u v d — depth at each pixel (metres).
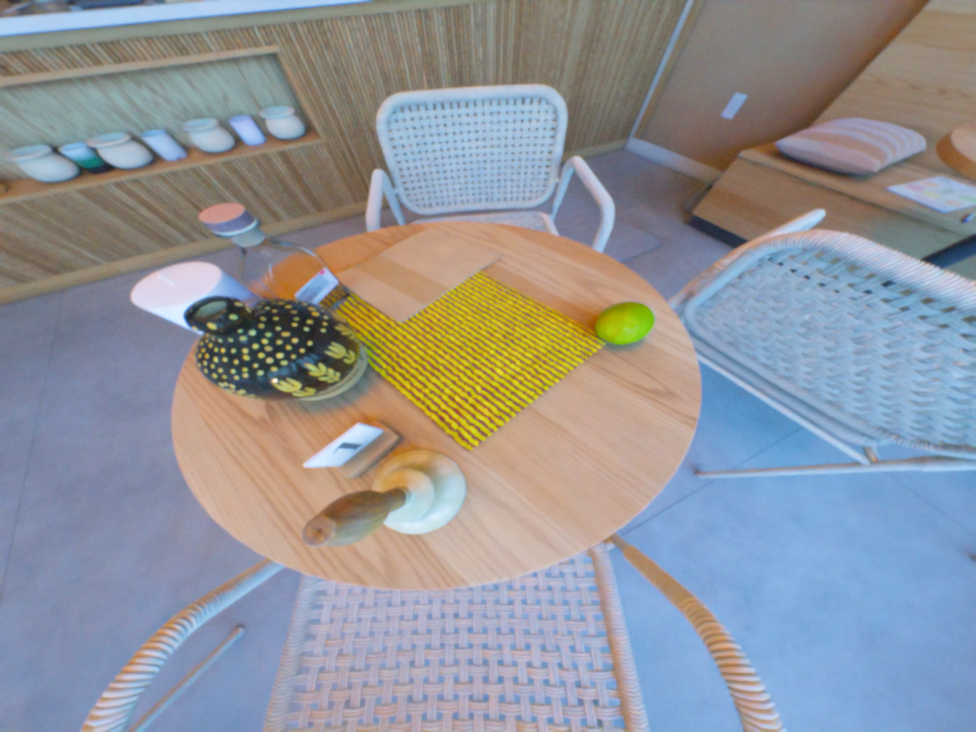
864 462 0.533
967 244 0.707
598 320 0.305
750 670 0.238
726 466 0.898
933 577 0.736
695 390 0.292
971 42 0.921
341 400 0.296
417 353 0.321
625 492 0.241
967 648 0.664
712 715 0.618
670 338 0.329
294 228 1.657
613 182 1.897
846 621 0.695
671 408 0.282
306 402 0.295
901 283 0.317
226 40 0.985
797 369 0.514
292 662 0.382
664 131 1.891
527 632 0.698
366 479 0.252
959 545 0.772
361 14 1.058
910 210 0.963
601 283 0.382
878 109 1.125
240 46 1.010
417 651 0.399
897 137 1.007
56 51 0.873
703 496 0.853
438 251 0.418
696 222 1.568
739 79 1.481
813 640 0.678
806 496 0.846
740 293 0.498
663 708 0.625
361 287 0.371
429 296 0.367
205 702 0.647
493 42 1.295
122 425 1.024
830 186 1.078
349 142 1.399
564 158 2.022
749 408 1.002
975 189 1.008
